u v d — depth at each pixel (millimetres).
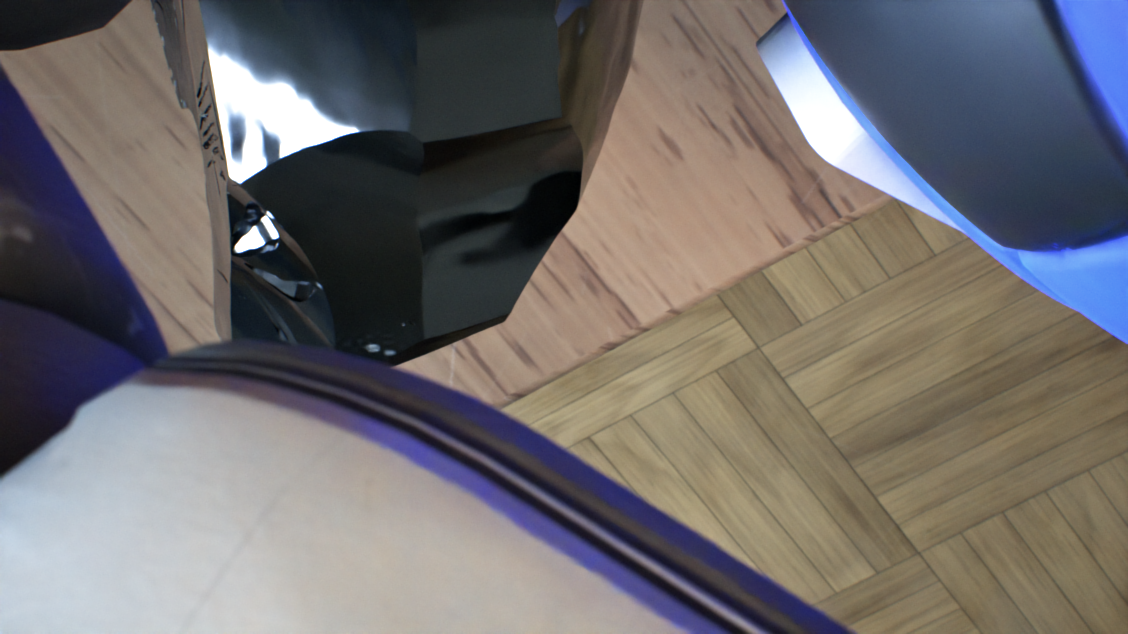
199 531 57
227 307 280
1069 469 1421
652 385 1364
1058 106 211
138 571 56
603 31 245
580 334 379
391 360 266
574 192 258
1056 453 1414
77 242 72
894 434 1397
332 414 61
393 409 62
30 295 70
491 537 59
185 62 323
